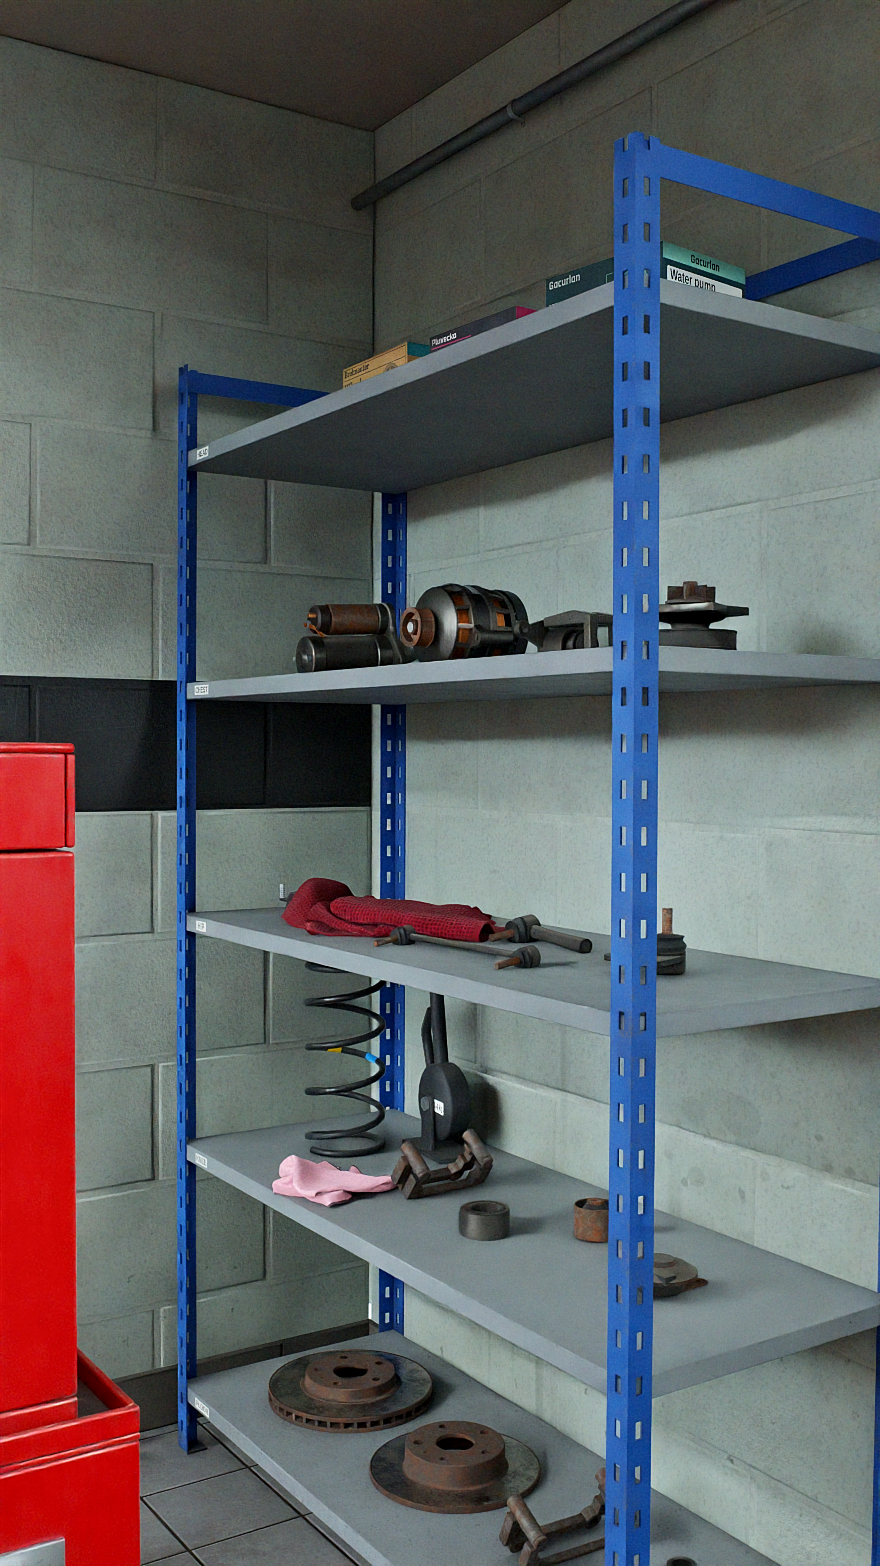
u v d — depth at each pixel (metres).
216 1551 2.253
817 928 1.958
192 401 2.587
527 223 2.479
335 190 2.845
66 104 2.548
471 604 2.177
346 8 2.402
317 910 2.333
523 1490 2.194
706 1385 2.132
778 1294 1.859
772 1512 2.022
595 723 2.338
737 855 2.080
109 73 2.590
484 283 2.584
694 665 1.635
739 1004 1.681
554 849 2.428
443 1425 2.334
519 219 2.498
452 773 2.674
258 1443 2.361
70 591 2.567
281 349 2.786
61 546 2.557
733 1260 1.986
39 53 2.520
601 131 2.318
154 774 2.658
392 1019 2.833
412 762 2.785
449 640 2.172
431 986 1.919
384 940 2.157
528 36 2.473
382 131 2.867
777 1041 2.017
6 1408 0.828
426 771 2.745
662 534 2.206
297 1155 2.500
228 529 2.732
